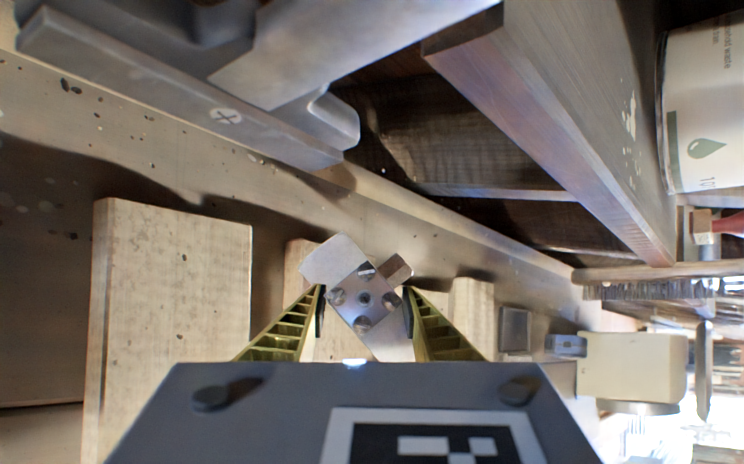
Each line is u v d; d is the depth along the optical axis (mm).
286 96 94
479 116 510
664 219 326
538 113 133
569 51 141
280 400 78
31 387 236
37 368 238
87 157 257
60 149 246
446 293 532
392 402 80
